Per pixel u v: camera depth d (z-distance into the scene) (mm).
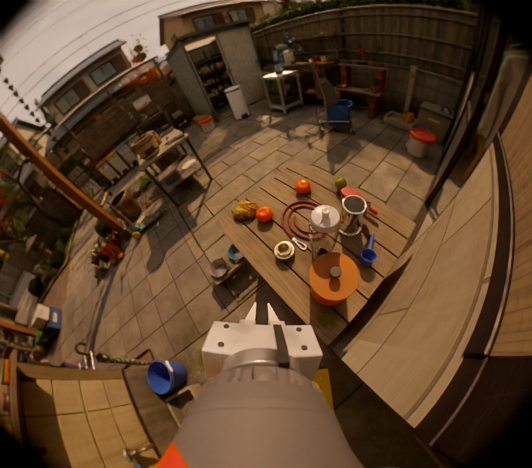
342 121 1831
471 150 1213
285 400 61
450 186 1124
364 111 2270
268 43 2656
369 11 1026
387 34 1155
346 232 560
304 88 2596
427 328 156
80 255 2296
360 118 2151
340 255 394
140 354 1046
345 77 1999
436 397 61
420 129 1331
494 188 138
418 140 1279
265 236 662
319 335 423
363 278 474
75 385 356
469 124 485
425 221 1060
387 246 501
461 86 881
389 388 126
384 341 251
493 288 75
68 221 3428
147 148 1415
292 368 104
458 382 54
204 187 2067
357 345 365
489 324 59
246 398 62
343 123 1870
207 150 2698
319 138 2046
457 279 157
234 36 2362
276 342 125
